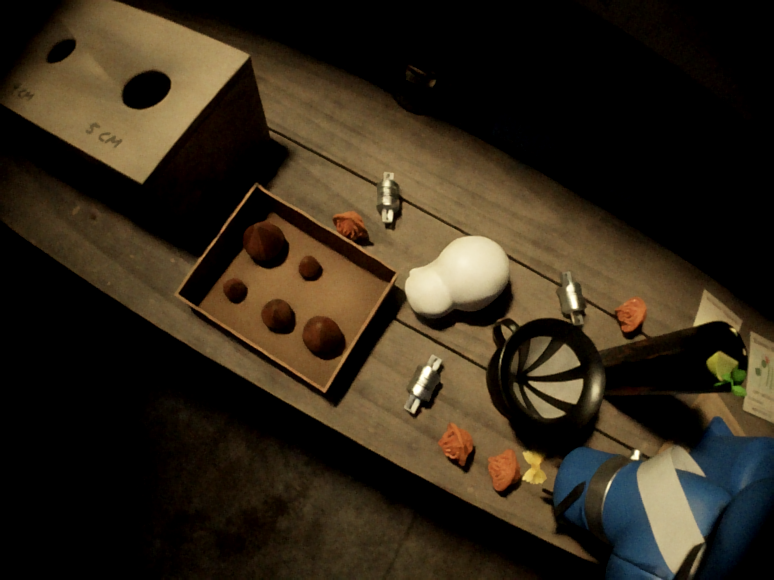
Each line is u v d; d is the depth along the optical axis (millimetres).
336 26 556
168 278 440
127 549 1044
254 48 531
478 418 439
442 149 520
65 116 332
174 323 429
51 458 1078
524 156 532
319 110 515
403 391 437
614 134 562
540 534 414
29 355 1142
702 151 523
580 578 1155
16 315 1166
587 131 556
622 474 296
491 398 446
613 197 532
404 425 429
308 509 1132
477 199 507
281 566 1084
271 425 1179
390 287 422
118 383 1158
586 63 509
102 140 329
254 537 1097
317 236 461
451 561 1135
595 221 518
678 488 246
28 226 436
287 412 1193
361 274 461
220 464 1136
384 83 537
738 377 284
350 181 494
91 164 456
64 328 1176
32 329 1162
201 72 357
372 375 438
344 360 398
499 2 494
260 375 425
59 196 449
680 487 245
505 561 1149
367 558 1115
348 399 429
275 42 537
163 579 1036
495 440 435
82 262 433
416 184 503
